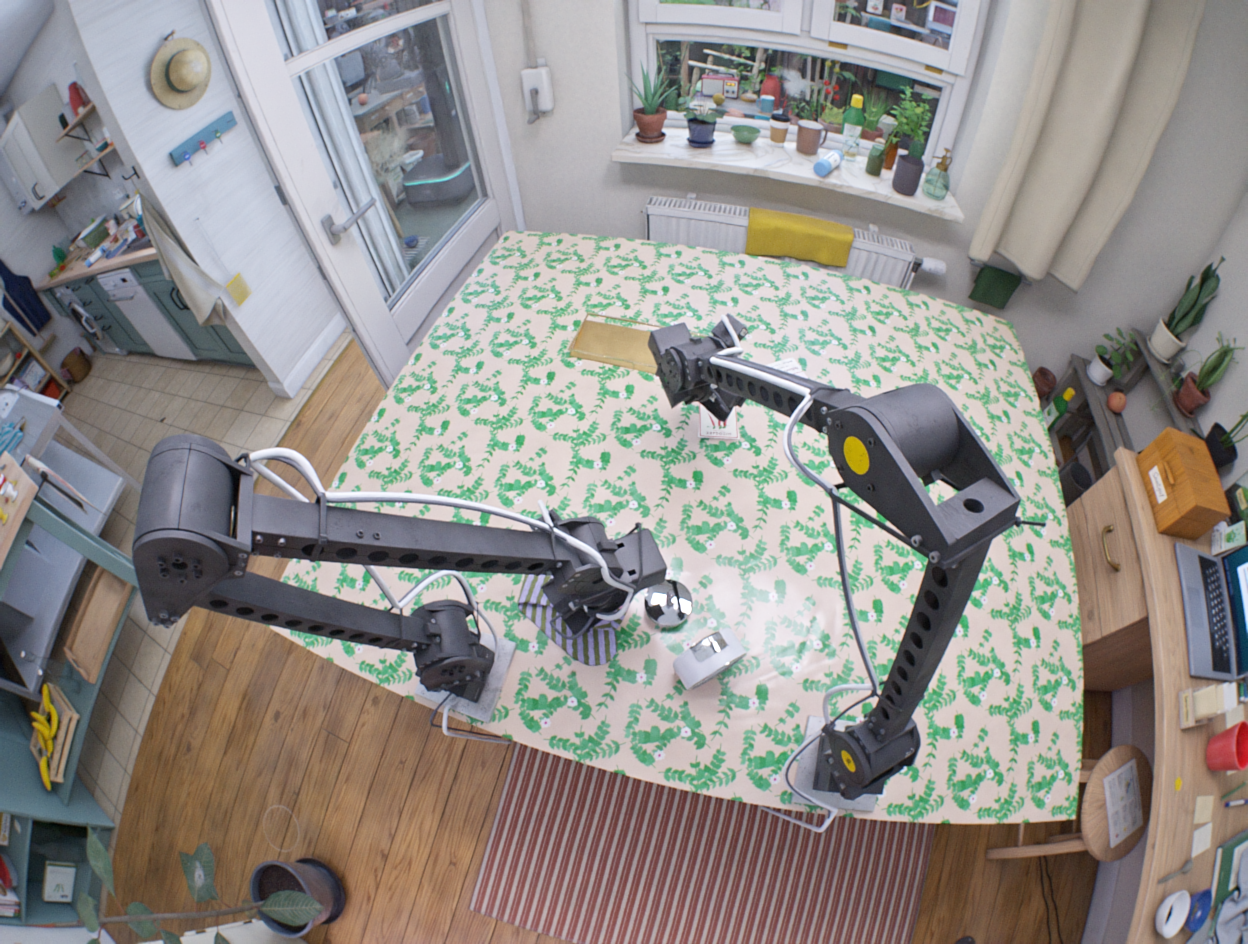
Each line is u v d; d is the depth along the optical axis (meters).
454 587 0.803
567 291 1.201
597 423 0.968
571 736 0.668
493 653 0.709
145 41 0.722
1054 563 0.730
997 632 0.682
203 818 1.092
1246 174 0.448
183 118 1.054
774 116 1.237
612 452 0.929
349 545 0.331
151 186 1.061
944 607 0.311
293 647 1.456
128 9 0.573
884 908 0.924
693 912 0.998
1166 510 0.672
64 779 0.882
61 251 2.043
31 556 1.258
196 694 1.345
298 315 2.018
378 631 0.471
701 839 1.113
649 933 0.970
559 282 1.225
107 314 2.093
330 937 0.926
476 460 0.940
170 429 2.099
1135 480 0.770
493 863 1.094
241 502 0.278
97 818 0.936
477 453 0.948
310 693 1.370
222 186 1.367
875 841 1.045
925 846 1.004
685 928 0.972
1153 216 0.824
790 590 0.765
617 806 1.180
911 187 1.123
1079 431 1.655
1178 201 0.721
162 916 0.457
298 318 2.023
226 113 1.225
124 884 0.856
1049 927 0.724
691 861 1.081
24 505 0.787
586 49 1.135
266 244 1.699
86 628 1.234
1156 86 0.447
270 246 1.725
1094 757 1.013
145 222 1.144
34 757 0.890
